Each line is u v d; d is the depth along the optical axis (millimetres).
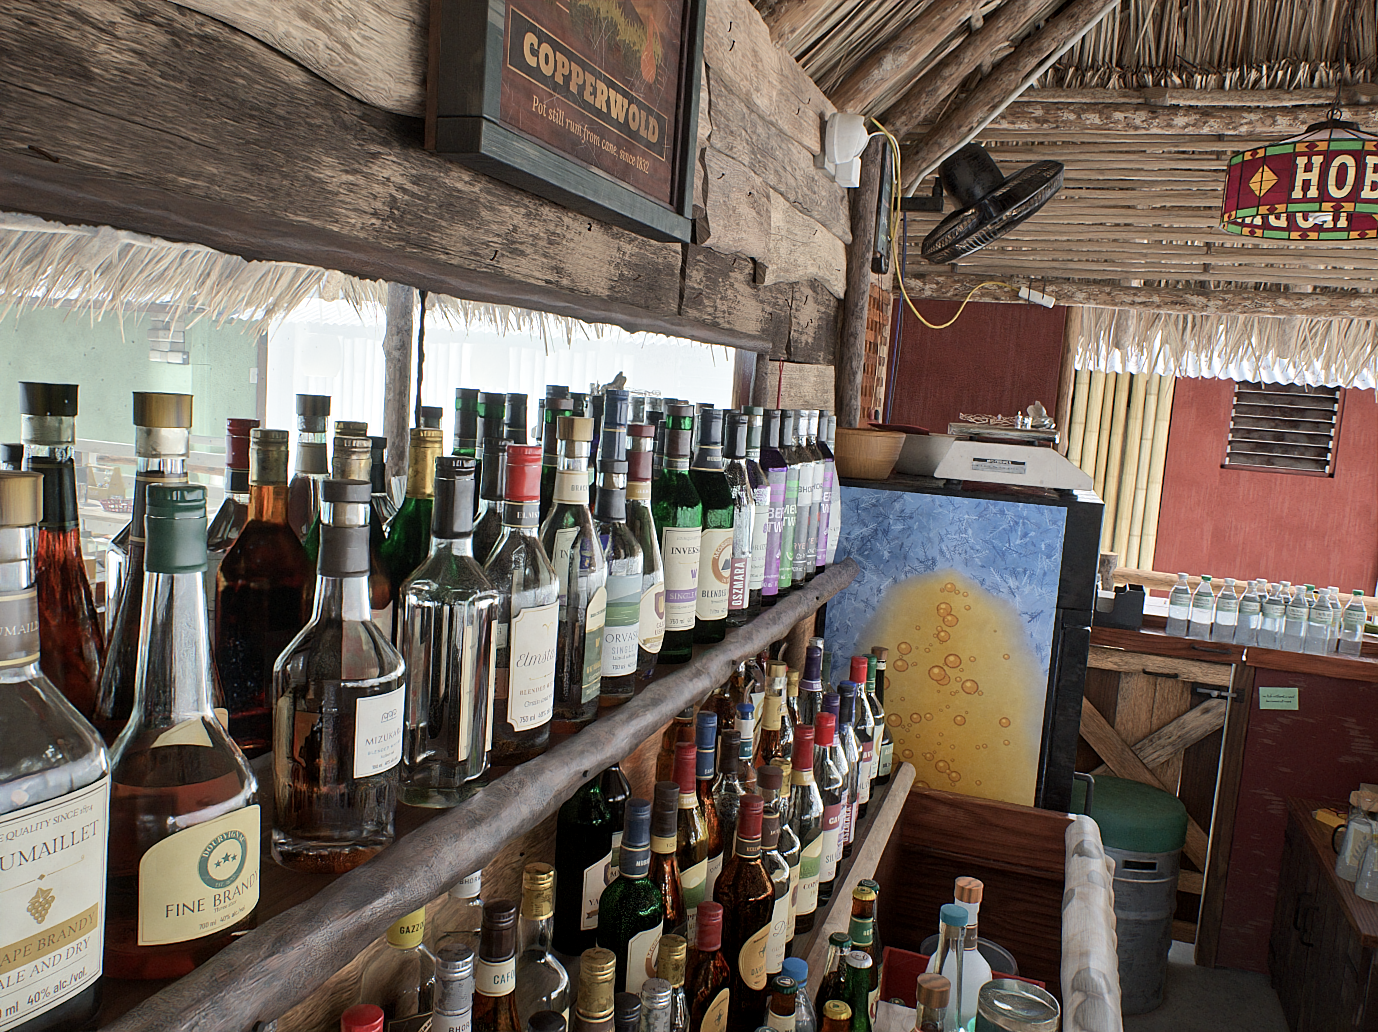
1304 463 7499
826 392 3056
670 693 1262
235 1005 600
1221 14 3565
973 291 3719
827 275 2896
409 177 1135
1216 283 4146
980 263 3752
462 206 1239
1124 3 3672
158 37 821
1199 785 3715
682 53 1560
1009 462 2406
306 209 1002
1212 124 3471
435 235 1197
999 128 3717
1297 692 3572
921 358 3865
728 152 2047
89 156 780
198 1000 583
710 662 1402
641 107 1455
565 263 1494
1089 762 3826
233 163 912
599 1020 980
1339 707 3537
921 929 2470
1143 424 6964
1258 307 3473
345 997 1155
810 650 2231
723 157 2024
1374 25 3431
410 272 1050
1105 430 7031
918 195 3825
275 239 874
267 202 948
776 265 2421
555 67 1219
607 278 1636
